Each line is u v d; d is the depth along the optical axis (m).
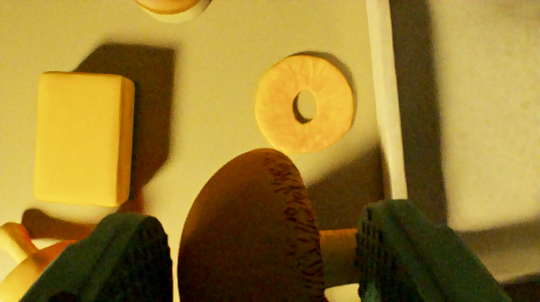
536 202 0.287
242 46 0.274
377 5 0.233
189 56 0.272
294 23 0.275
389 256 0.068
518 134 0.284
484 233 0.286
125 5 0.268
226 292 0.074
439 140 0.281
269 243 0.073
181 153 0.275
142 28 0.269
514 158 0.285
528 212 0.287
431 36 0.277
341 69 0.278
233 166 0.093
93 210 0.273
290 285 0.070
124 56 0.269
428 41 0.277
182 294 0.087
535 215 0.288
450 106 0.280
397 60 0.276
